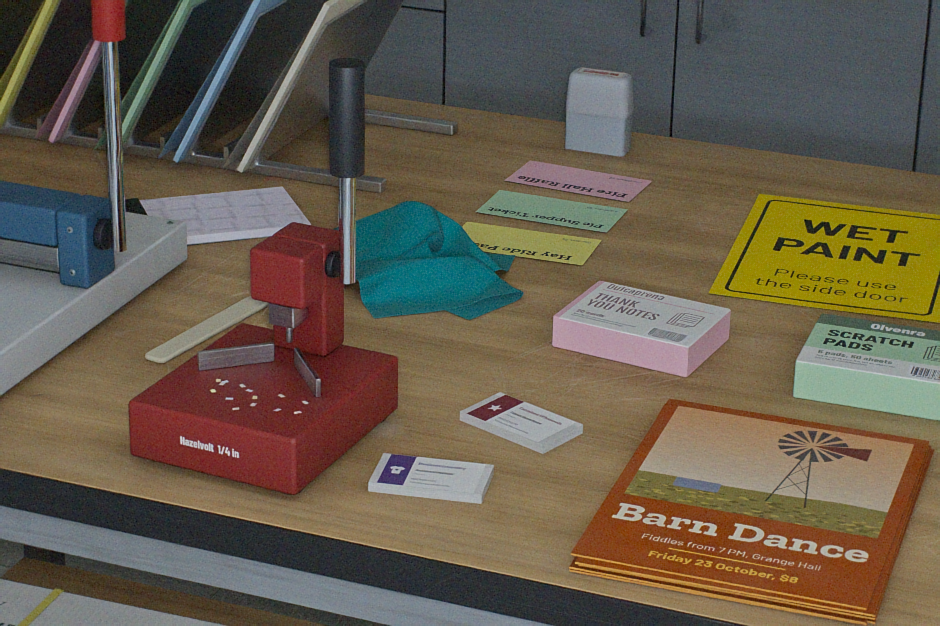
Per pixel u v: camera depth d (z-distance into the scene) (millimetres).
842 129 3662
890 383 1918
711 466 1807
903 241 2288
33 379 1957
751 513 1737
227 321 2065
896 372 1920
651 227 2311
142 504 1766
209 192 2378
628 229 2305
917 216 2351
